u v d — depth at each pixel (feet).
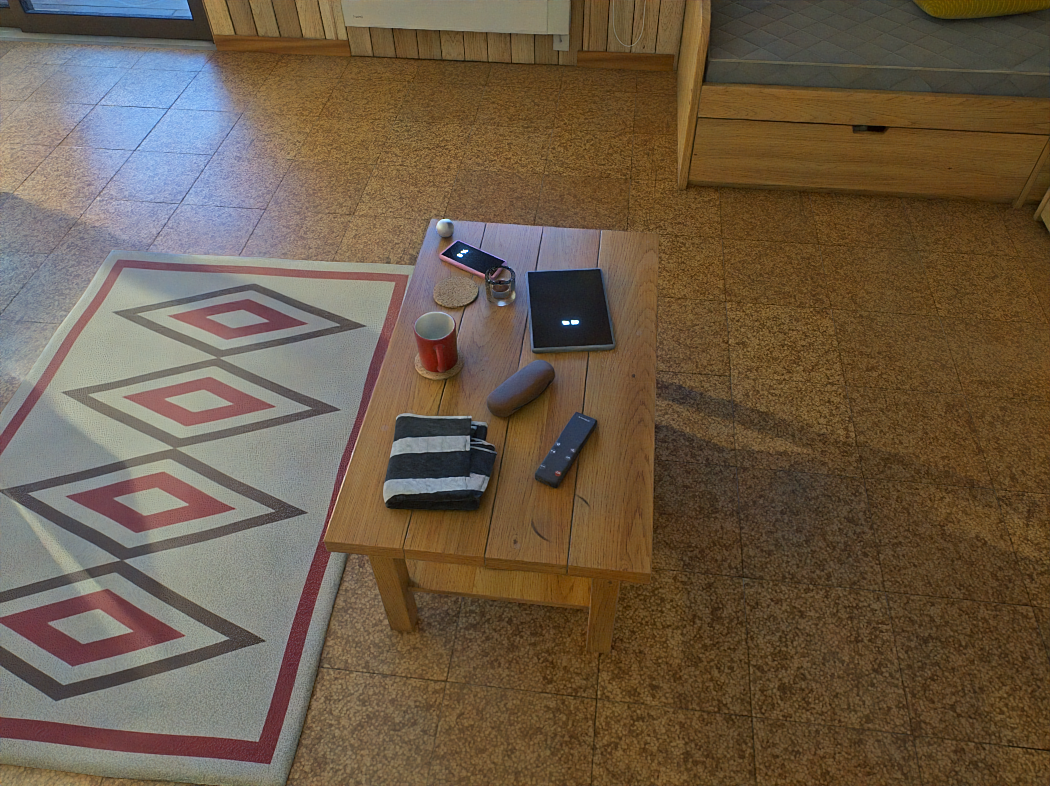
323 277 8.055
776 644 5.460
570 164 9.390
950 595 5.686
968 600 5.663
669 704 5.198
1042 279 7.935
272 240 8.497
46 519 6.178
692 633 5.519
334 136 9.865
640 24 10.472
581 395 5.151
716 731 5.084
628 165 9.362
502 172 9.297
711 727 5.101
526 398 5.017
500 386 5.048
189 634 5.538
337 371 7.187
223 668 5.374
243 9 10.957
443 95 10.505
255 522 6.137
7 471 6.488
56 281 8.090
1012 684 5.259
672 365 7.213
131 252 8.359
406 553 4.450
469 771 4.940
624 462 4.791
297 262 8.218
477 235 6.275
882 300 7.757
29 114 10.304
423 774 4.932
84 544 6.026
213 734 5.088
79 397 7.015
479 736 5.078
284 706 5.201
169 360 7.303
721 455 6.534
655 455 6.543
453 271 5.988
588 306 5.657
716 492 6.293
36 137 9.928
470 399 5.139
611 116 10.102
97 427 6.785
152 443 6.663
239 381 7.119
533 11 10.212
